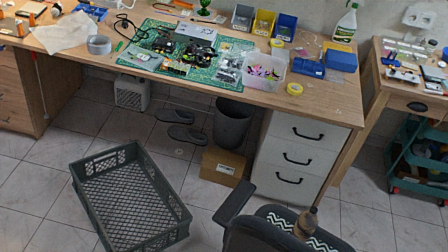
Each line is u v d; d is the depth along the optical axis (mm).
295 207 2275
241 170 2278
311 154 1940
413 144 2348
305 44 2154
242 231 1063
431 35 2163
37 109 2272
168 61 1826
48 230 1974
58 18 2017
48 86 2331
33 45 1826
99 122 2558
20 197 2088
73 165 2088
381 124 2623
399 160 2526
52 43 1853
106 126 2541
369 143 2735
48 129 2457
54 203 2088
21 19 1967
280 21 2249
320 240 1603
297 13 2246
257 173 2116
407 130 2418
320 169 1994
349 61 1992
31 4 2042
